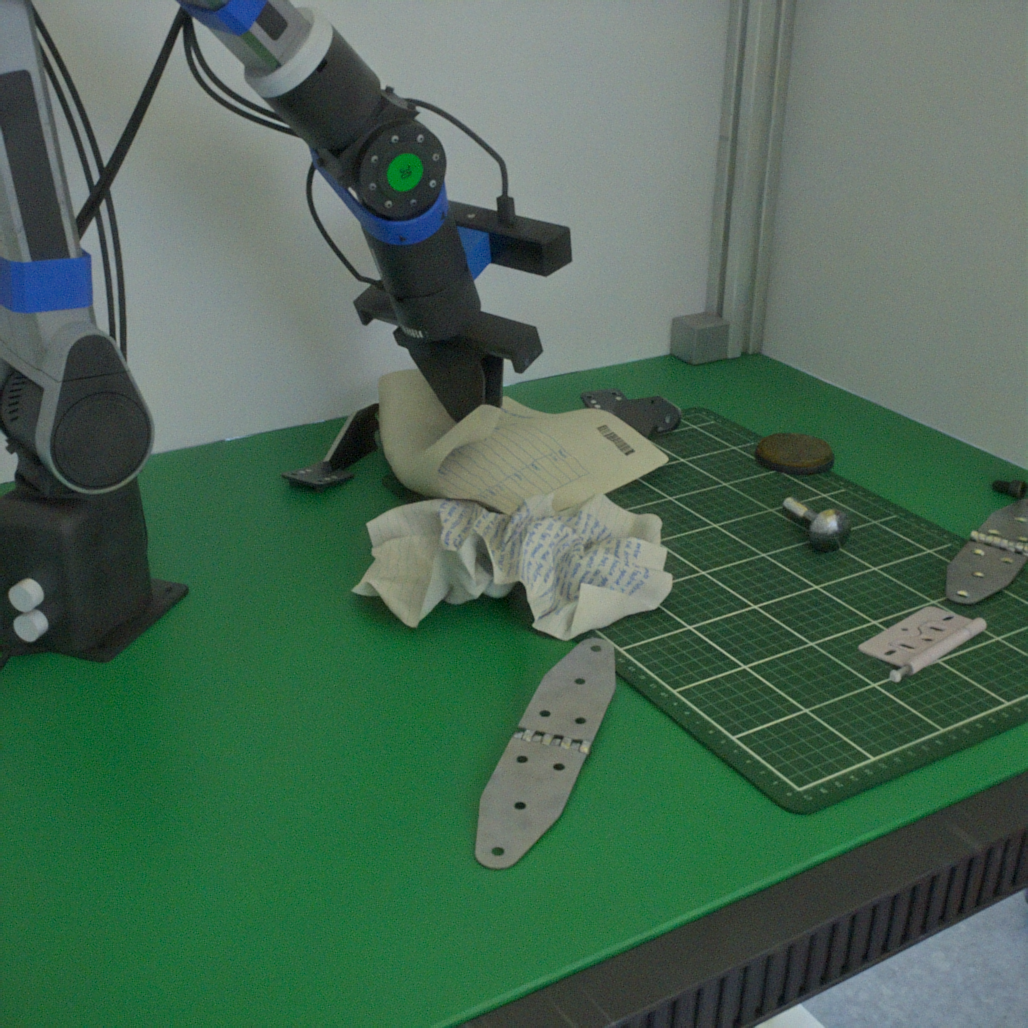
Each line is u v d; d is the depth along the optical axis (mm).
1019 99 956
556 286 1154
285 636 781
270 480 978
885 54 1052
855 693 731
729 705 719
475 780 661
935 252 1052
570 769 660
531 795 643
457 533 851
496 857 606
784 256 1201
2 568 748
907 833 633
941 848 624
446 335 893
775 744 687
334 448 994
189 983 537
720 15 1135
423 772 666
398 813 637
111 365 712
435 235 844
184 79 925
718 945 565
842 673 749
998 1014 1701
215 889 587
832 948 594
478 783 659
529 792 645
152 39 904
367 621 798
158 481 973
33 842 613
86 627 753
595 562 785
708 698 725
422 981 541
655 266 1201
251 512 929
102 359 708
